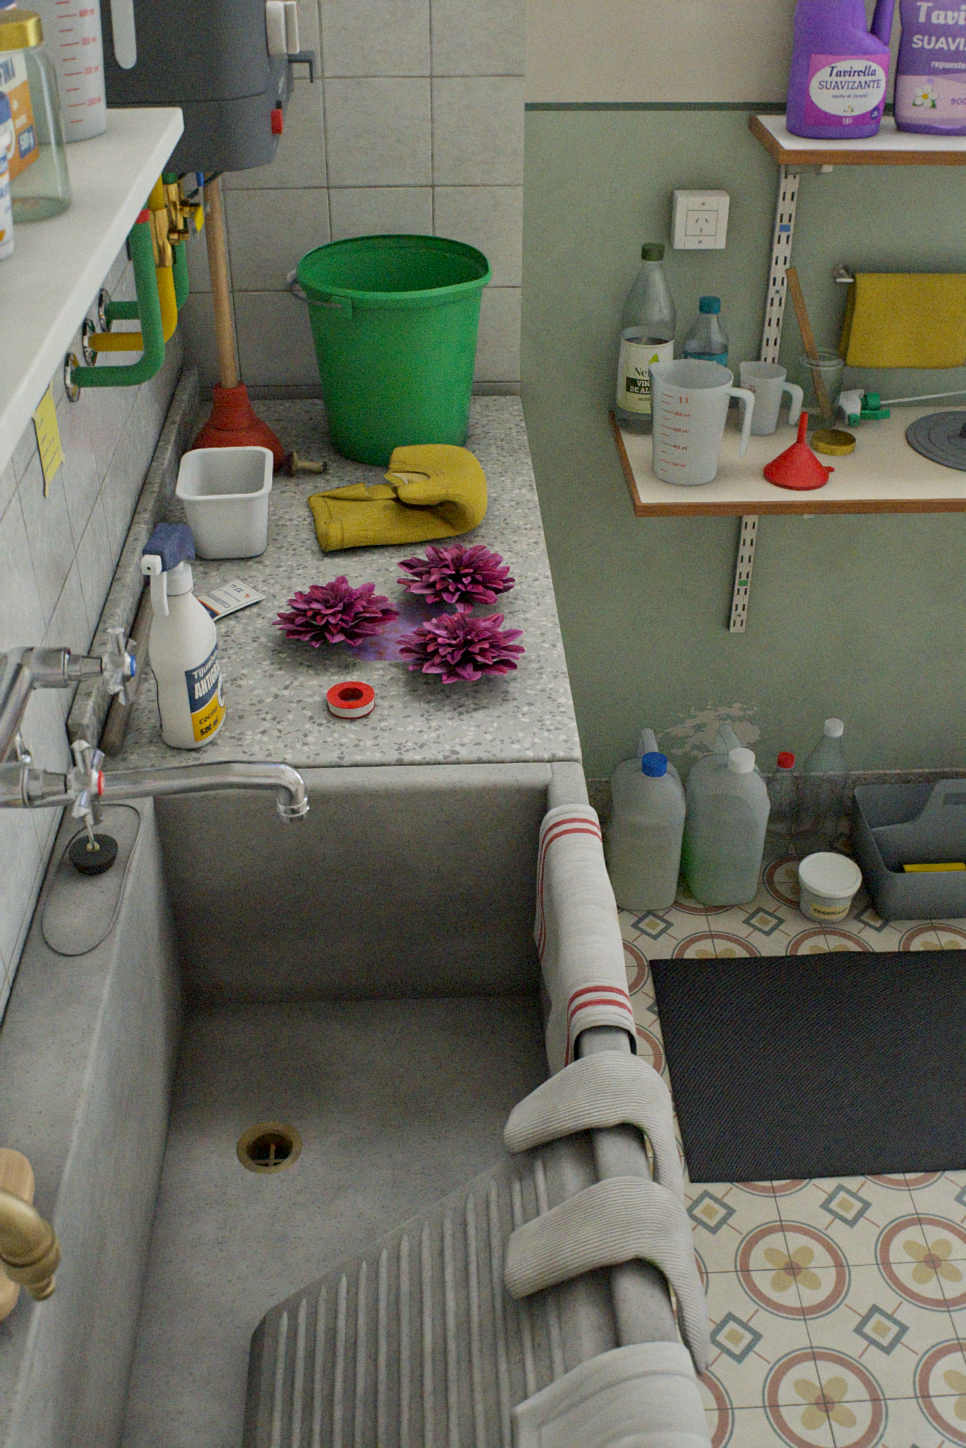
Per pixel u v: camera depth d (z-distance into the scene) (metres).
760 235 2.139
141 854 1.372
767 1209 2.063
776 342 2.235
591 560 2.454
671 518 2.413
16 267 0.835
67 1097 1.118
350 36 1.953
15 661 1.106
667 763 2.428
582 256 2.147
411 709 1.549
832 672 2.611
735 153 2.067
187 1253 1.351
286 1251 1.353
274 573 1.789
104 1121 1.183
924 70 1.895
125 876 1.327
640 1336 0.954
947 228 2.144
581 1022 1.181
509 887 1.528
